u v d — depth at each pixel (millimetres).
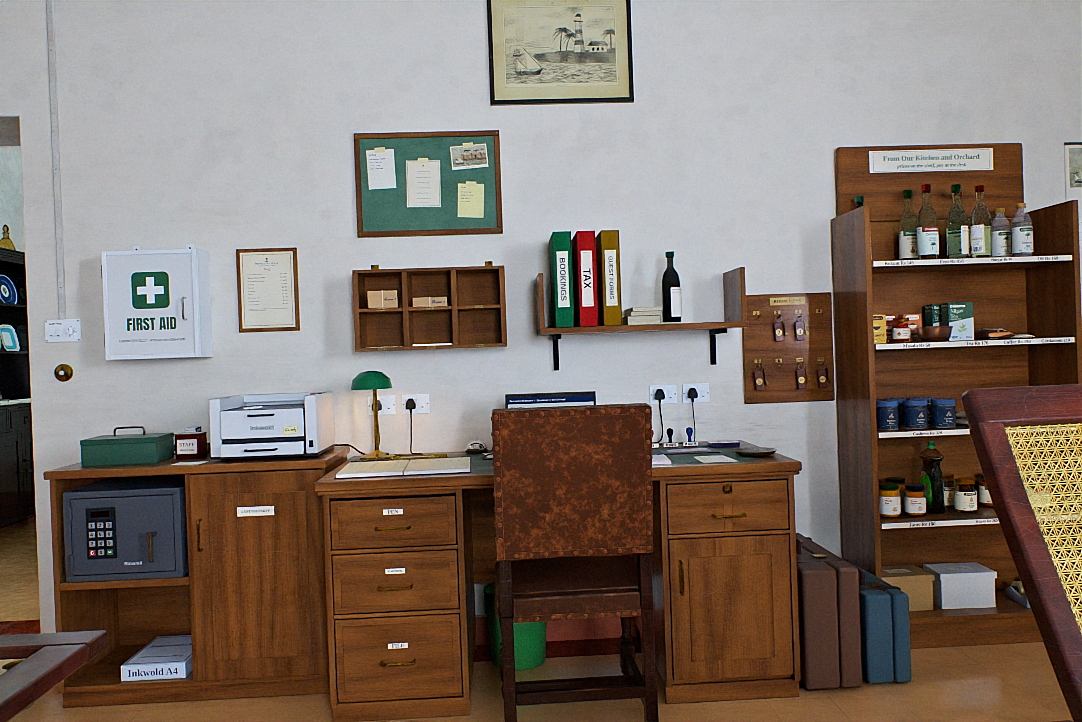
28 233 3249
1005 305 3409
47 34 3239
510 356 3342
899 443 3392
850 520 3302
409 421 3324
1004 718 2531
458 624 2661
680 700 2717
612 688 2374
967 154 3382
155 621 3248
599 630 3355
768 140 3386
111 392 3268
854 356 3209
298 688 2895
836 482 3409
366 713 2669
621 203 3359
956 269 3338
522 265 3342
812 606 2756
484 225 3317
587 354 3357
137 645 3230
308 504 2847
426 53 3317
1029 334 3291
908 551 3397
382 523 2643
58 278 3247
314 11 3295
